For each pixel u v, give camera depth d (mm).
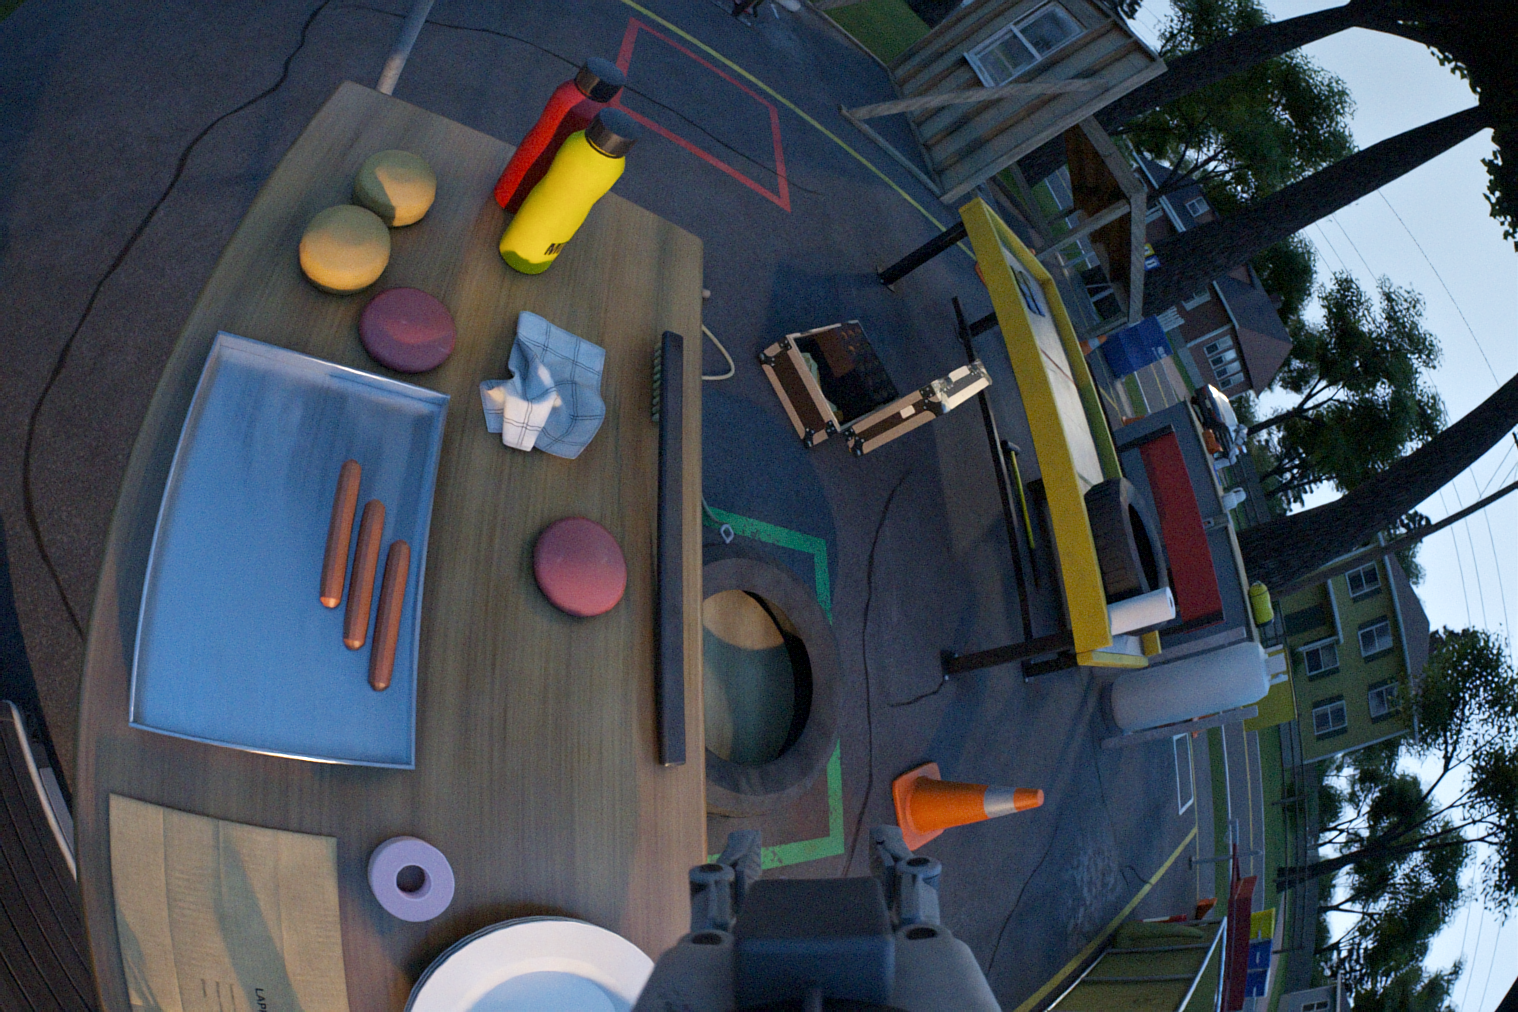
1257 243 6644
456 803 443
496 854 446
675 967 118
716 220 2275
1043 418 2175
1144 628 1962
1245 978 3014
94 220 763
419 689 460
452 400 567
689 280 864
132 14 785
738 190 2467
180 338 388
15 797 331
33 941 203
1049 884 2330
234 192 1050
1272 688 2750
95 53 706
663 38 2608
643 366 750
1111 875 2831
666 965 119
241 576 383
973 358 2961
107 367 778
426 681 466
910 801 1846
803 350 2301
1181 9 22907
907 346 2965
